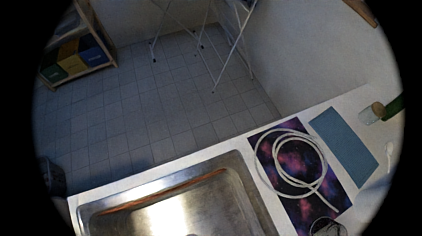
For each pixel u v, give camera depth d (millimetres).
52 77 1621
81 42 1691
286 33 1152
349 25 700
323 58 933
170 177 516
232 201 700
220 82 1815
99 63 1788
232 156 550
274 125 605
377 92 686
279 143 570
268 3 1198
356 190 495
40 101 1704
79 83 1815
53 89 1725
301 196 483
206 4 2032
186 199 702
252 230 602
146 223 653
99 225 491
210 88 1777
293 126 600
